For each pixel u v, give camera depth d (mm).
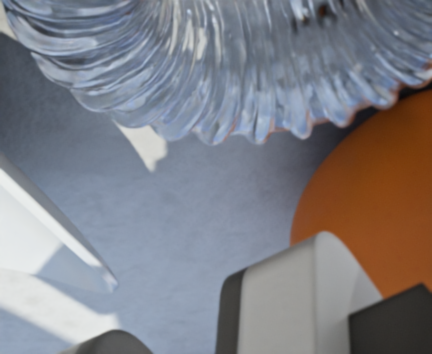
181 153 201
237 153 203
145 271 242
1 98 181
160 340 278
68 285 245
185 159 203
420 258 166
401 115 175
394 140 172
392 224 168
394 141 172
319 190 185
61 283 244
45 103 184
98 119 189
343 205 176
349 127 198
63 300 252
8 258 194
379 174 171
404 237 167
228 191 215
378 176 171
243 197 217
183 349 285
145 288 250
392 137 173
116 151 199
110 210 217
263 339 53
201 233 229
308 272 54
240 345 54
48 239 180
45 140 194
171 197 215
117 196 213
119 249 232
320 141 202
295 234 190
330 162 186
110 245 230
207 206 219
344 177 178
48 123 189
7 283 242
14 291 245
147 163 203
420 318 51
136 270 241
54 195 210
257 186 214
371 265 171
